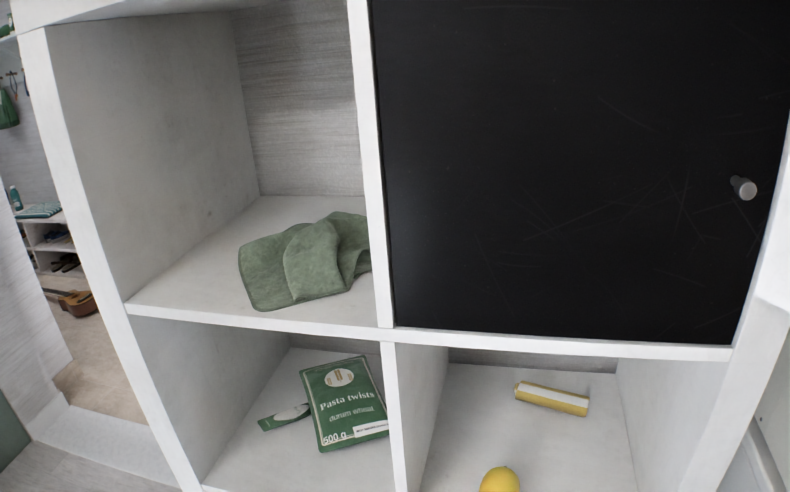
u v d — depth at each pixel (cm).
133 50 54.1
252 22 76.1
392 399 52.7
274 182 89.6
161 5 47.7
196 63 67.0
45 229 325.9
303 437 81.3
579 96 34.2
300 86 79.7
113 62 51.1
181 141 65.6
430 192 40.7
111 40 50.2
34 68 43.1
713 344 41.3
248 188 84.9
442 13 33.7
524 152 37.2
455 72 35.6
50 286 307.2
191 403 70.5
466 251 42.5
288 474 74.1
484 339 46.1
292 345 108.1
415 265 44.3
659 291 39.8
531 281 42.3
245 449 79.1
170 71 61.5
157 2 44.2
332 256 56.9
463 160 38.7
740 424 43.7
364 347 103.4
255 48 78.2
